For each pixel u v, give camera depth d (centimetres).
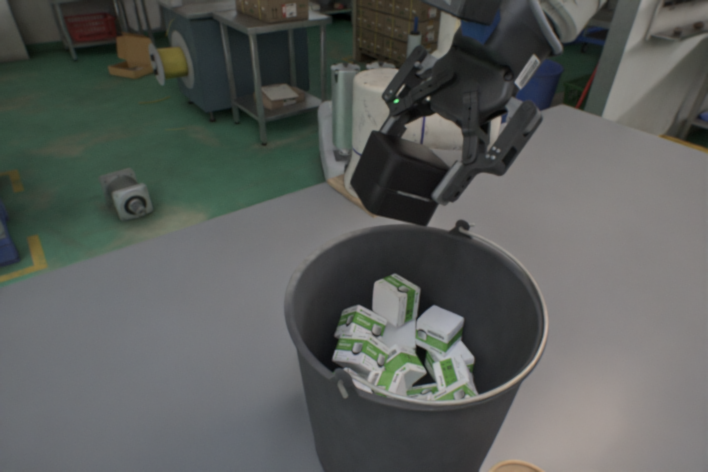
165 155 325.1
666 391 76.0
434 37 443.5
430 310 69.8
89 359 79.5
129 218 260.9
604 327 87.1
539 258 103.5
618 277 98.7
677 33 250.6
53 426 69.6
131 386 75.3
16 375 76.8
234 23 302.3
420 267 68.8
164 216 264.0
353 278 67.9
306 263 58.9
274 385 75.8
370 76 110.0
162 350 81.3
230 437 68.5
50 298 91.3
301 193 124.6
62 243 242.5
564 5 35.1
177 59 351.2
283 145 340.9
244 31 294.3
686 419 72.0
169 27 365.6
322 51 330.9
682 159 143.9
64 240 244.6
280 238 108.2
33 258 232.3
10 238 230.0
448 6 32.4
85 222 258.1
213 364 79.0
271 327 85.9
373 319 66.0
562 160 142.4
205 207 272.2
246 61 361.9
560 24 36.6
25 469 64.4
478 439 50.2
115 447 67.1
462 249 64.3
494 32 36.5
